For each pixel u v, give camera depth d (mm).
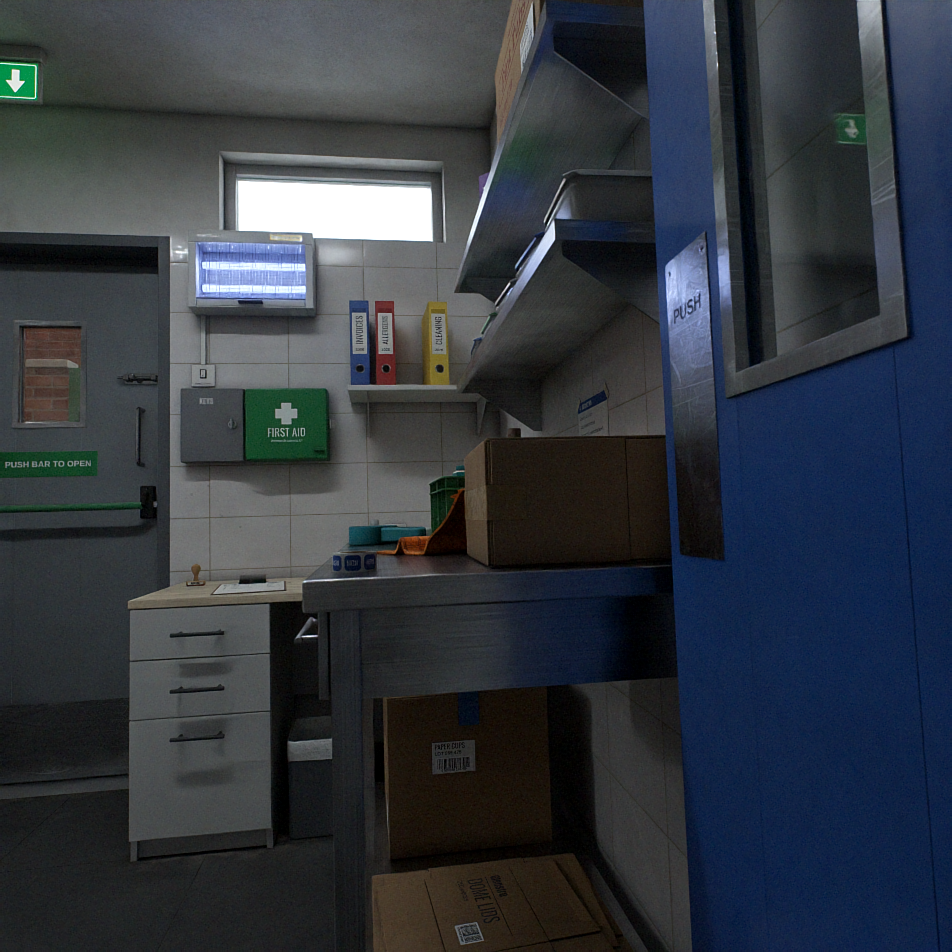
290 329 2621
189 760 1933
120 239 2554
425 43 2277
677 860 1139
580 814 1698
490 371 1877
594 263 988
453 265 2734
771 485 597
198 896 1721
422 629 892
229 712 1958
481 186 1784
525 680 906
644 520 924
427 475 2655
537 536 905
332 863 1865
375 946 1179
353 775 827
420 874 1394
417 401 2654
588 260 987
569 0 1029
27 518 2569
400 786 1502
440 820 1510
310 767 2028
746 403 635
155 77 2408
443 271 2726
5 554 2549
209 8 2092
